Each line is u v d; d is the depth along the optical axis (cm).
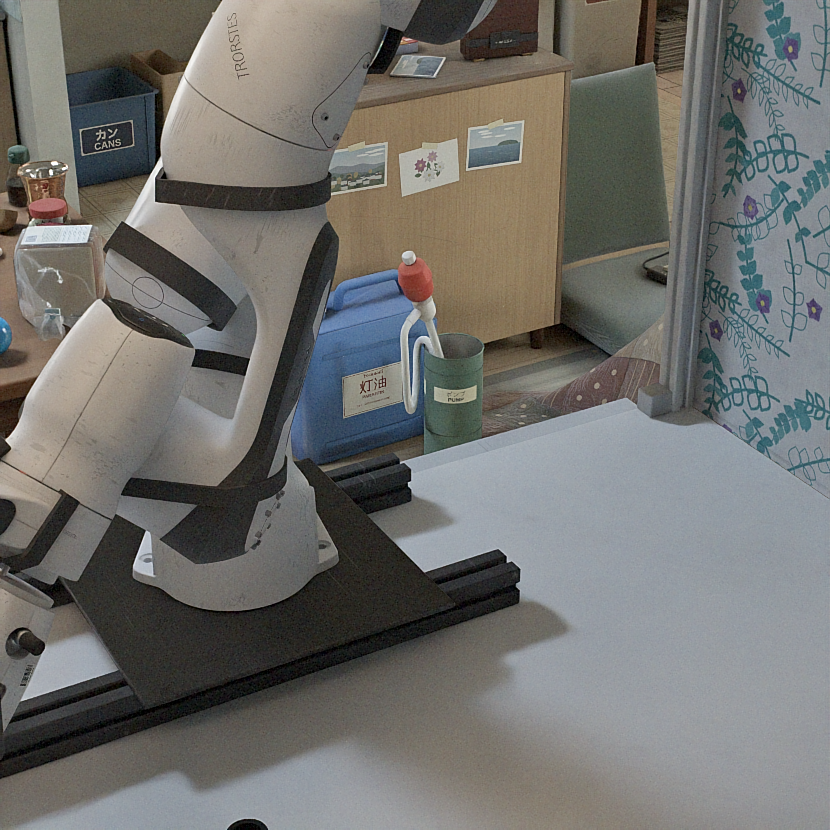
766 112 165.6
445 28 110.8
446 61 372.0
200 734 138.7
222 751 136.8
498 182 375.2
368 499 168.3
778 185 166.7
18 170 287.4
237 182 105.2
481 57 371.4
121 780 133.8
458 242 376.7
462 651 148.7
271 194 105.5
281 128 103.9
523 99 369.0
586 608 154.5
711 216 177.5
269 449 113.0
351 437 358.1
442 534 165.6
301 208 106.9
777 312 171.6
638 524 167.1
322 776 134.1
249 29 102.5
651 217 429.4
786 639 150.2
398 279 328.9
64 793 132.4
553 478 175.0
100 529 107.0
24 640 103.3
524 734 138.7
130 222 126.6
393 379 357.7
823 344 166.5
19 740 133.0
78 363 105.5
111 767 135.1
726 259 177.0
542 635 150.8
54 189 286.1
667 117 559.1
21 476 104.2
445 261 377.1
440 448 352.0
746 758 136.0
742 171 171.1
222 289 126.9
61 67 446.8
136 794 132.3
